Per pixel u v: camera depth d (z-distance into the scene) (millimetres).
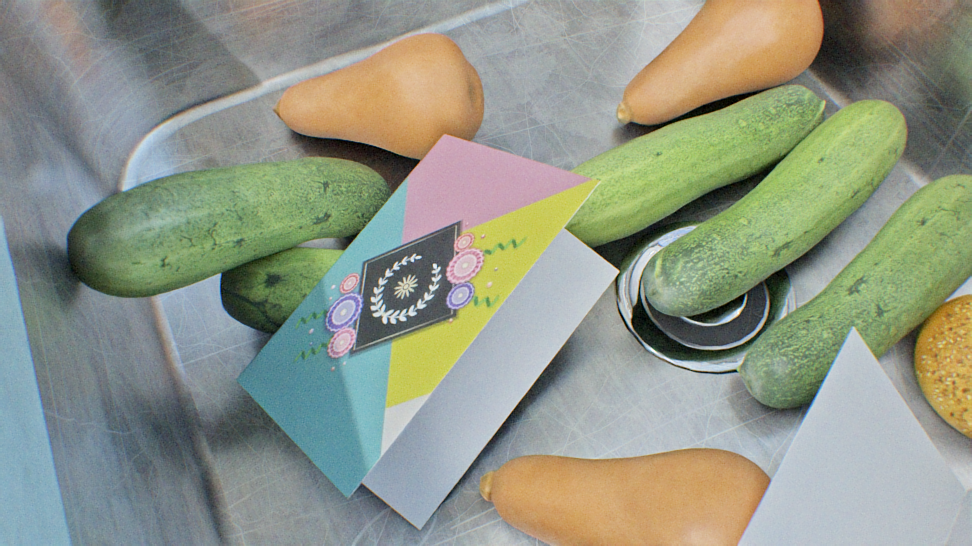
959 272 367
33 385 204
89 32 411
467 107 417
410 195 363
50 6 387
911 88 425
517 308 367
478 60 498
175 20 434
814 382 347
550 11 519
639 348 392
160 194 312
